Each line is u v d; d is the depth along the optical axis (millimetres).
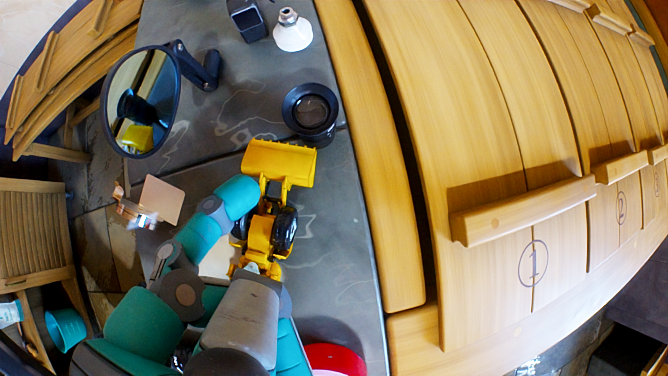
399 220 229
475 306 205
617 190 177
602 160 183
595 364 517
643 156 136
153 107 145
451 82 211
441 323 211
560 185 167
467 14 209
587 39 180
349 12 237
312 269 236
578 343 609
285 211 183
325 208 236
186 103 253
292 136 243
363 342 229
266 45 245
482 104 208
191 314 64
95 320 862
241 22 205
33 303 646
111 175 848
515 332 209
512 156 203
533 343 204
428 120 214
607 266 188
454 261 209
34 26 297
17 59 342
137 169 259
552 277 193
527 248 199
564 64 191
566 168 194
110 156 851
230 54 249
